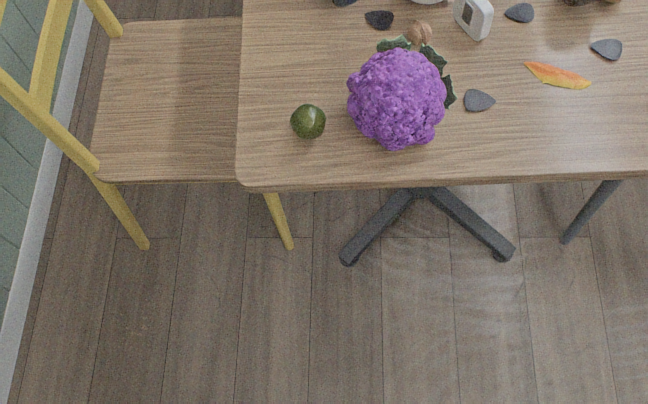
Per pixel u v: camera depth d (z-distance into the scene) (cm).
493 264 159.8
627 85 92.1
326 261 163.3
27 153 164.3
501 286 157.3
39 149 170.3
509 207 166.0
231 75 134.3
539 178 88.1
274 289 161.1
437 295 157.4
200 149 127.1
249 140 92.7
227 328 157.7
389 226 166.2
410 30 95.6
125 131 130.2
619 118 89.9
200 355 155.3
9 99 103.3
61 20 119.8
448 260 161.1
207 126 129.3
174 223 171.0
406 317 155.7
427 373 149.7
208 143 127.6
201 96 132.6
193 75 135.0
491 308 155.1
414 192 161.1
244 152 91.9
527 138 89.6
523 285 157.0
